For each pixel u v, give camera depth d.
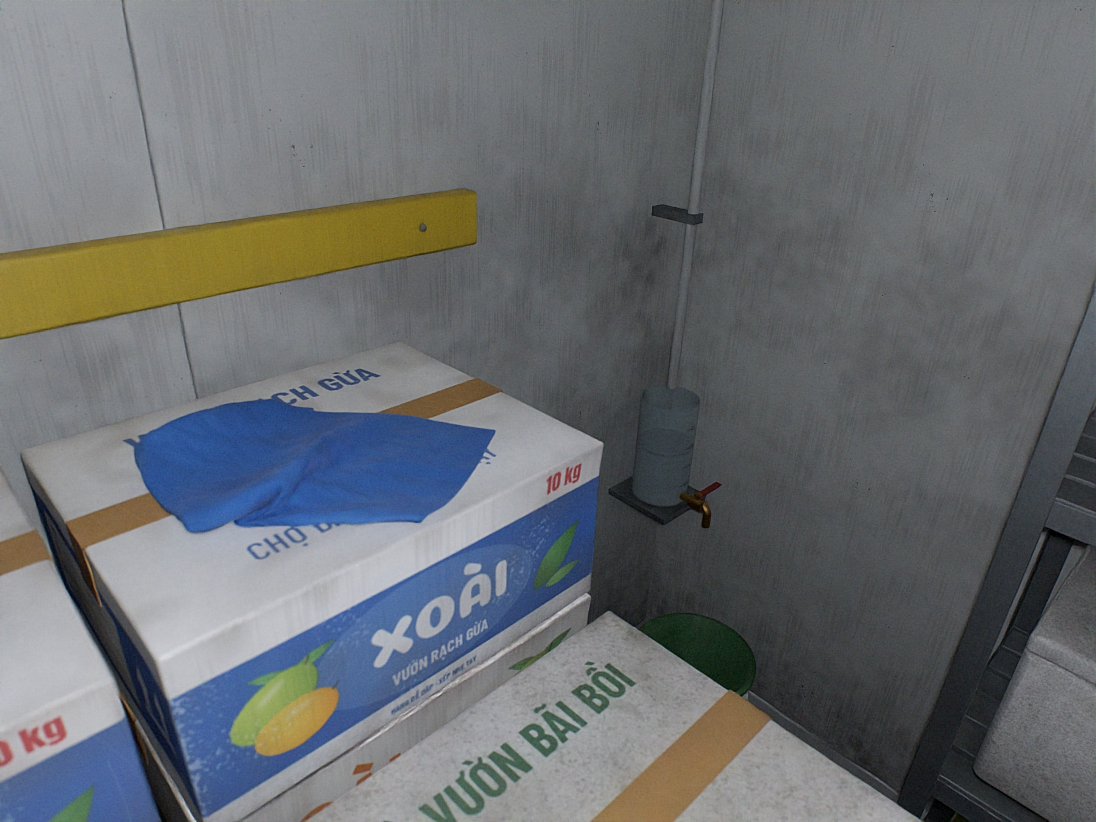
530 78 1.129
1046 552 1.218
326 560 0.593
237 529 0.624
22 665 0.484
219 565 0.582
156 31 0.772
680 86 1.370
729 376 1.599
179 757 0.561
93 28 0.734
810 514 1.550
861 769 1.637
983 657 0.914
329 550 0.604
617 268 1.430
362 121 0.968
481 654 0.758
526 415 0.826
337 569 0.583
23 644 0.500
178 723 0.527
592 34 1.182
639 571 1.921
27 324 0.756
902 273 1.270
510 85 1.108
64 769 0.480
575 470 0.760
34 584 0.554
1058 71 1.029
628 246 1.430
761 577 1.696
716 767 0.664
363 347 1.094
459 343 1.221
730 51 1.379
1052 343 1.135
